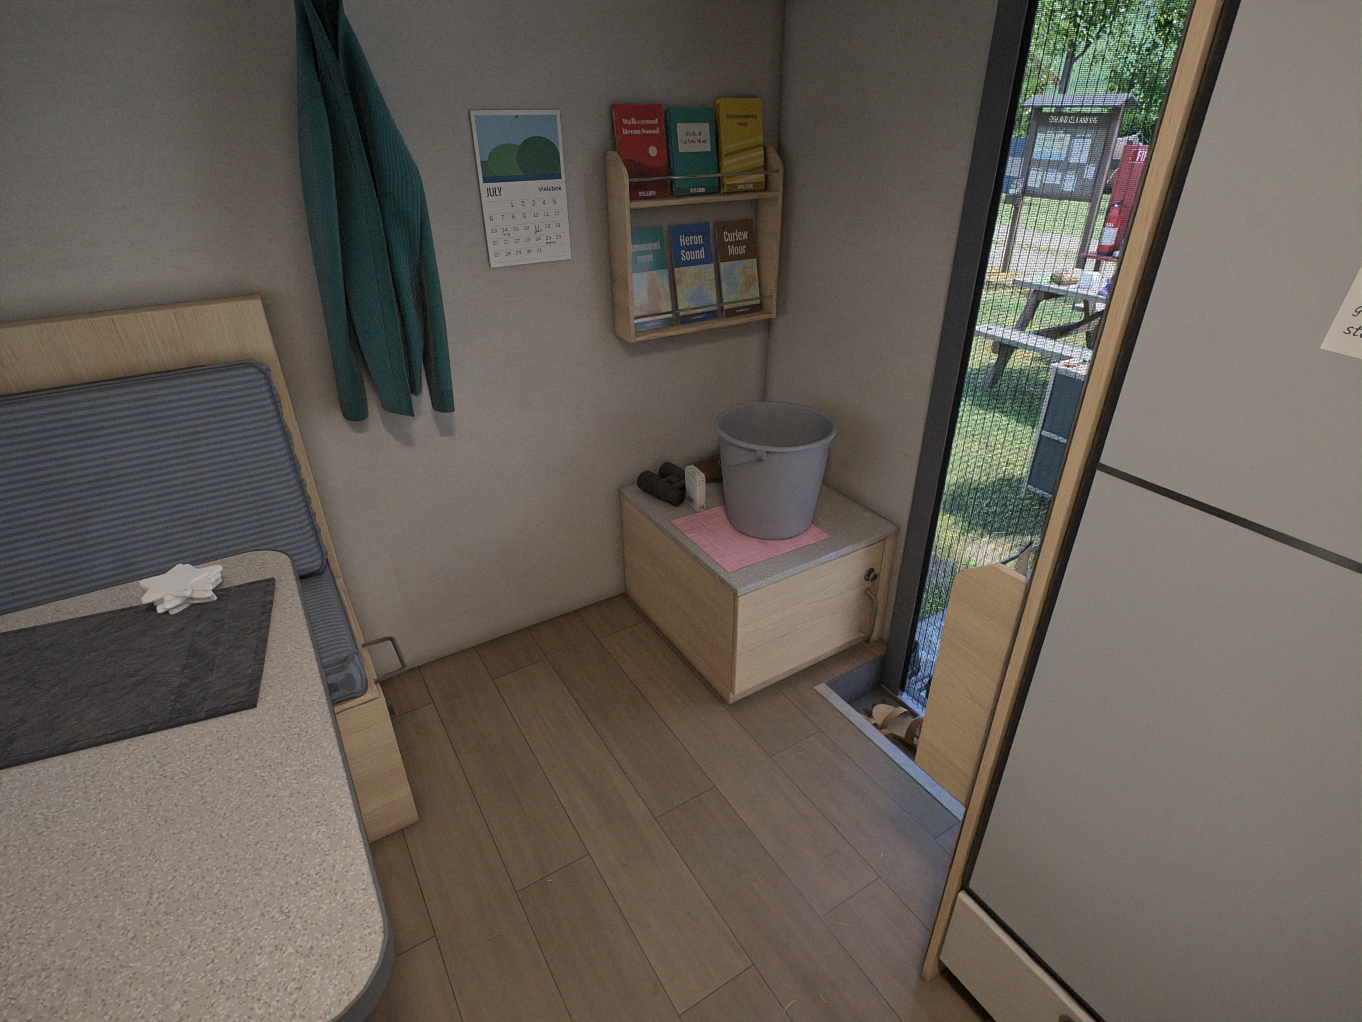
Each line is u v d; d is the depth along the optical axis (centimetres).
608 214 164.9
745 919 129.8
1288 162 52.9
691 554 171.4
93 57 111.2
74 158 114.7
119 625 89.2
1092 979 89.6
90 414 117.8
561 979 121.0
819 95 165.7
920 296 156.3
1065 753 84.0
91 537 122.5
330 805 66.7
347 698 127.2
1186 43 56.2
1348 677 58.2
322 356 145.8
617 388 186.1
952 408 156.1
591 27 147.1
